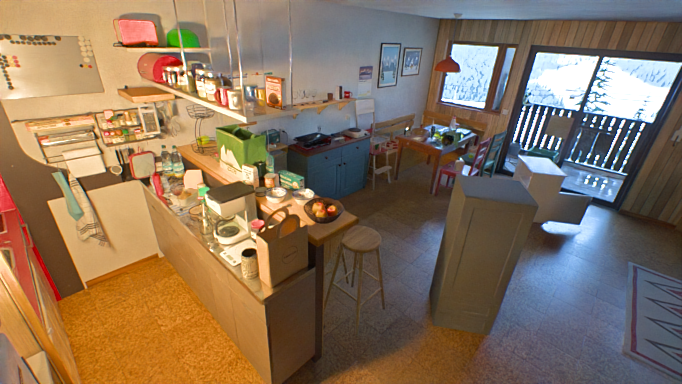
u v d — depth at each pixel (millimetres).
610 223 4196
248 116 1577
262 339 1785
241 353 2263
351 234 2374
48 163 2173
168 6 2480
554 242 3728
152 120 2499
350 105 4464
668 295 3010
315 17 3526
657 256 3578
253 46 3108
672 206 4074
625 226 4145
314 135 3875
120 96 2450
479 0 2650
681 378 2253
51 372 1344
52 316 1922
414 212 4200
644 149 4143
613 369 2296
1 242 1875
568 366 2299
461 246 2188
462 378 2178
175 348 2272
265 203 2035
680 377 2259
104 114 2375
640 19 3555
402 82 5222
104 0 2194
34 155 2201
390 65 4811
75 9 2104
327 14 3633
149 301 2643
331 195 4201
